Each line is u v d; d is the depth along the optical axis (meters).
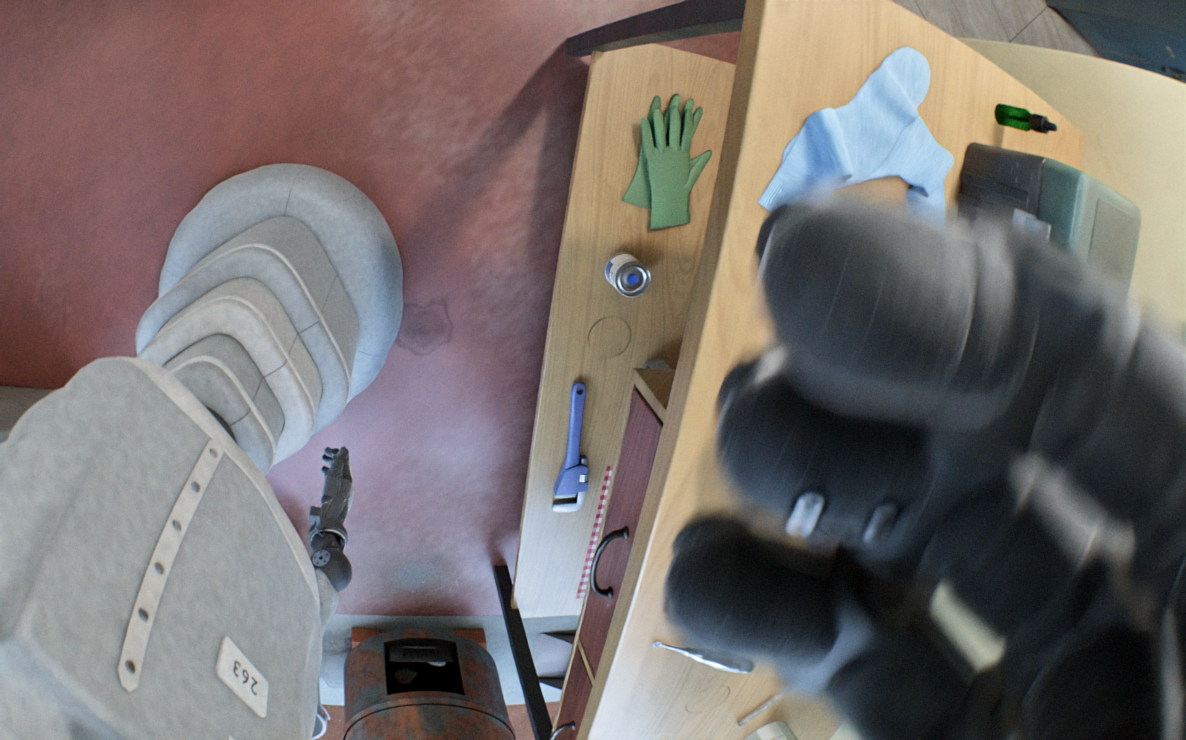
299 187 1.066
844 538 0.063
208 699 0.330
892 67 0.490
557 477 1.471
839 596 0.057
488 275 1.415
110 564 0.306
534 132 1.298
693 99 1.166
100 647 0.252
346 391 0.972
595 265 1.272
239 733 0.343
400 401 1.490
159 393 0.460
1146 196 0.500
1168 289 0.482
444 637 1.731
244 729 0.352
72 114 0.933
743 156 0.501
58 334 1.140
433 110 1.221
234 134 1.113
